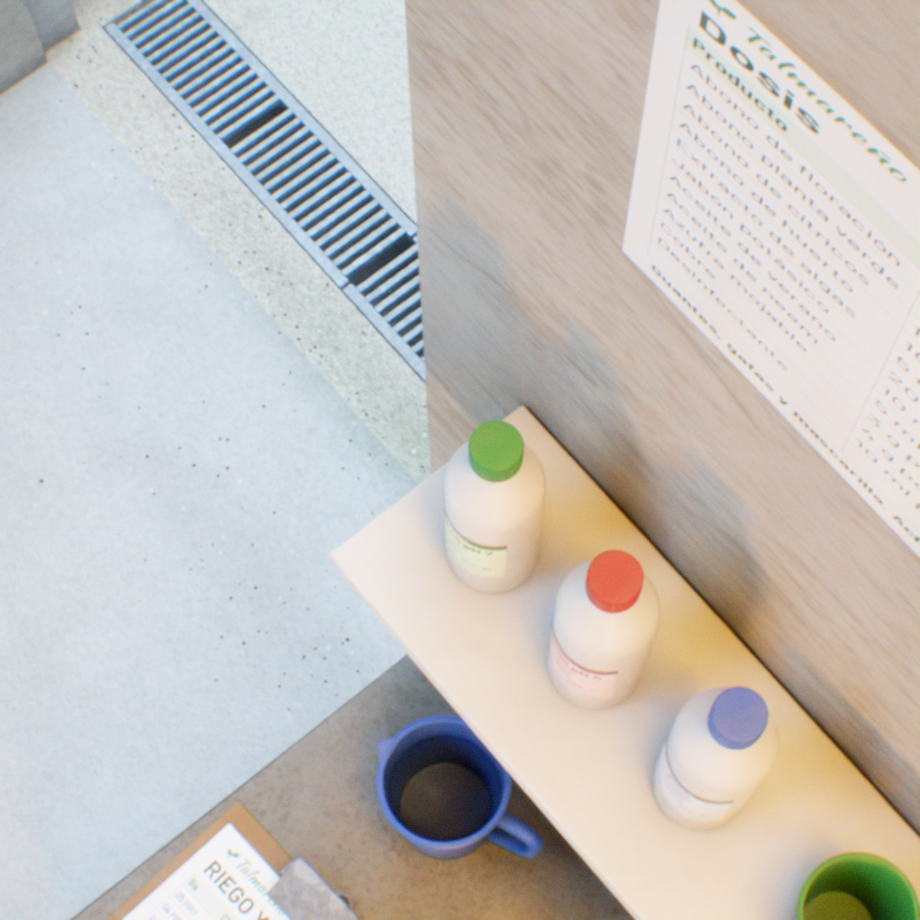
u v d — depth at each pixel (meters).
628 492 1.018
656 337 0.840
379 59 2.646
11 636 2.304
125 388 2.440
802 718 0.993
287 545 2.350
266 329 2.473
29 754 2.242
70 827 2.206
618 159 0.751
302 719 2.259
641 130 0.708
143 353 2.460
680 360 0.834
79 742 2.248
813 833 0.968
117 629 2.307
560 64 0.738
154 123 2.606
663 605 1.020
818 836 0.967
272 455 2.399
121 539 2.355
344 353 2.457
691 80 0.648
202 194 2.558
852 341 0.673
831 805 0.974
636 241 0.781
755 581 0.937
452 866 1.346
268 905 1.332
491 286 0.989
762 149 0.638
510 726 0.994
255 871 1.342
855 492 0.764
